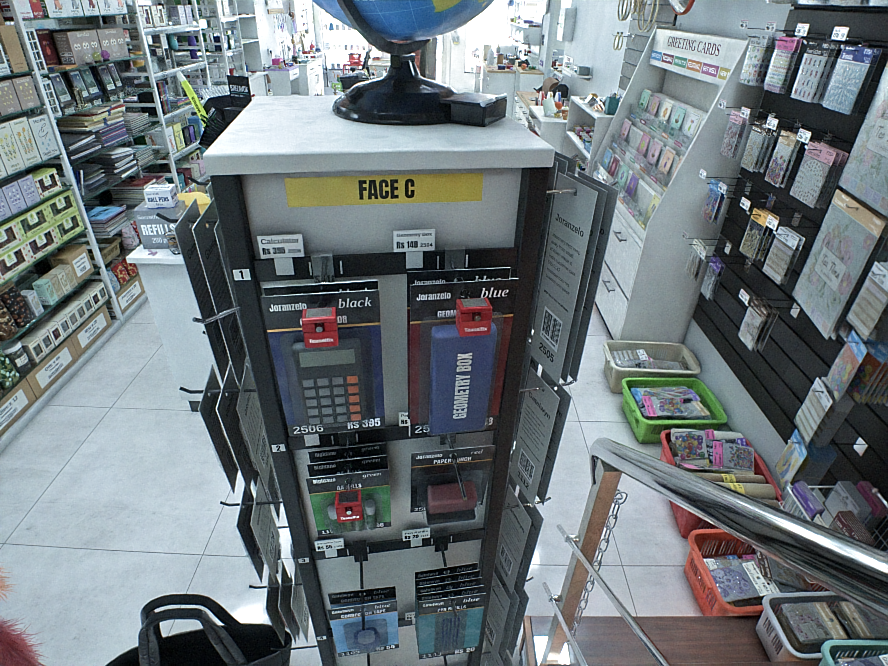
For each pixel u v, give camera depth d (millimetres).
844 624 1425
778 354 2070
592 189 609
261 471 748
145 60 3364
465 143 507
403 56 600
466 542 873
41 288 2549
